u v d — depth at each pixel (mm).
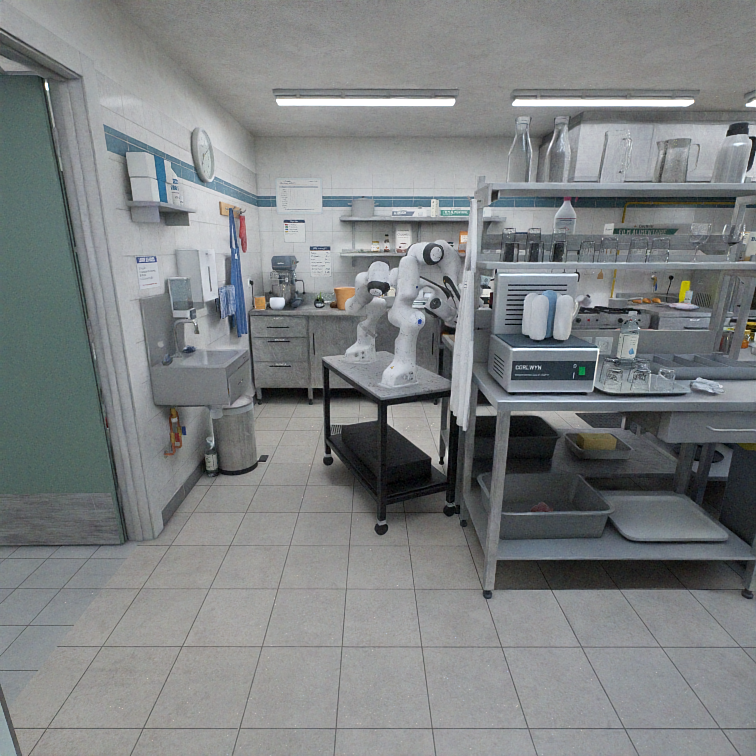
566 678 1567
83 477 2149
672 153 1779
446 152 4307
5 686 1534
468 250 1977
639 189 1747
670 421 1681
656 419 1756
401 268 2183
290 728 1402
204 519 2483
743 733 1390
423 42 2310
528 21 2095
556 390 1696
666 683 1549
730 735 1384
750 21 2091
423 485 2408
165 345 2415
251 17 2064
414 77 2781
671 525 2061
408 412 4116
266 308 4193
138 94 2158
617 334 2165
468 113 3517
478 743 1360
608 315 4038
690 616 1833
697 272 4483
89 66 1763
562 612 1852
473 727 1406
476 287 2087
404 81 2848
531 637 1732
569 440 2721
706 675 1579
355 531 2380
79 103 1744
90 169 1811
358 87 2955
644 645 1698
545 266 1828
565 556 1876
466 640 1718
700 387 1738
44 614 1836
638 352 2190
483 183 1957
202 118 2976
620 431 3024
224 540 2305
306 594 1945
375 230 4508
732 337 2350
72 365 1993
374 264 2407
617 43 2317
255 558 2171
